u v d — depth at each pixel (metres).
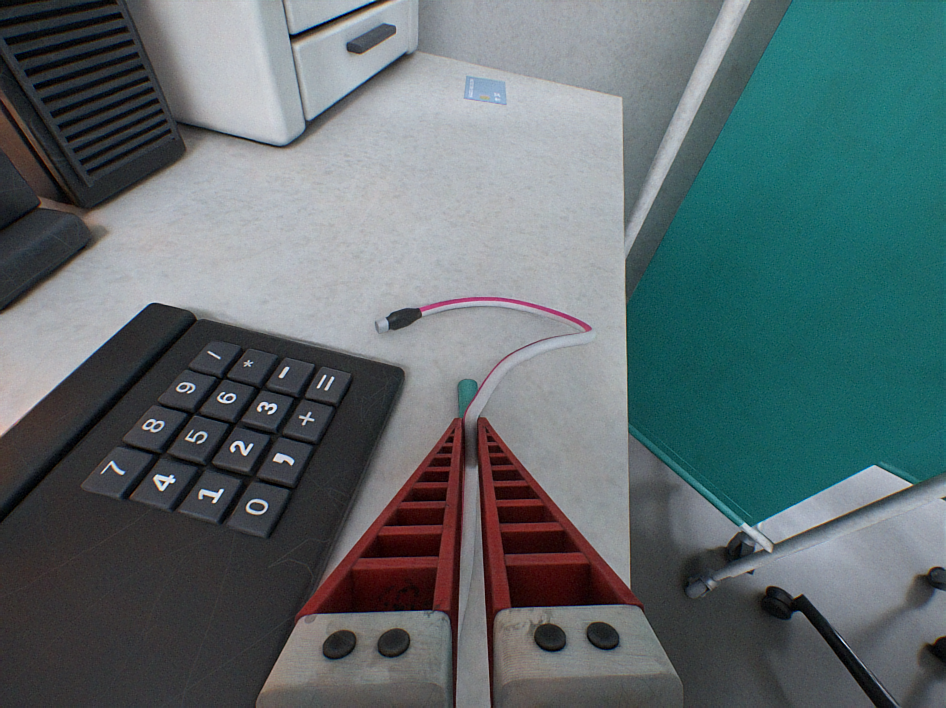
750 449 0.627
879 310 0.436
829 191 0.422
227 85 0.327
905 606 0.906
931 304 0.404
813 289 0.472
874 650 0.841
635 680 0.052
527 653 0.055
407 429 0.205
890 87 0.360
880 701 0.699
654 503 0.985
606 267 0.316
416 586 0.075
